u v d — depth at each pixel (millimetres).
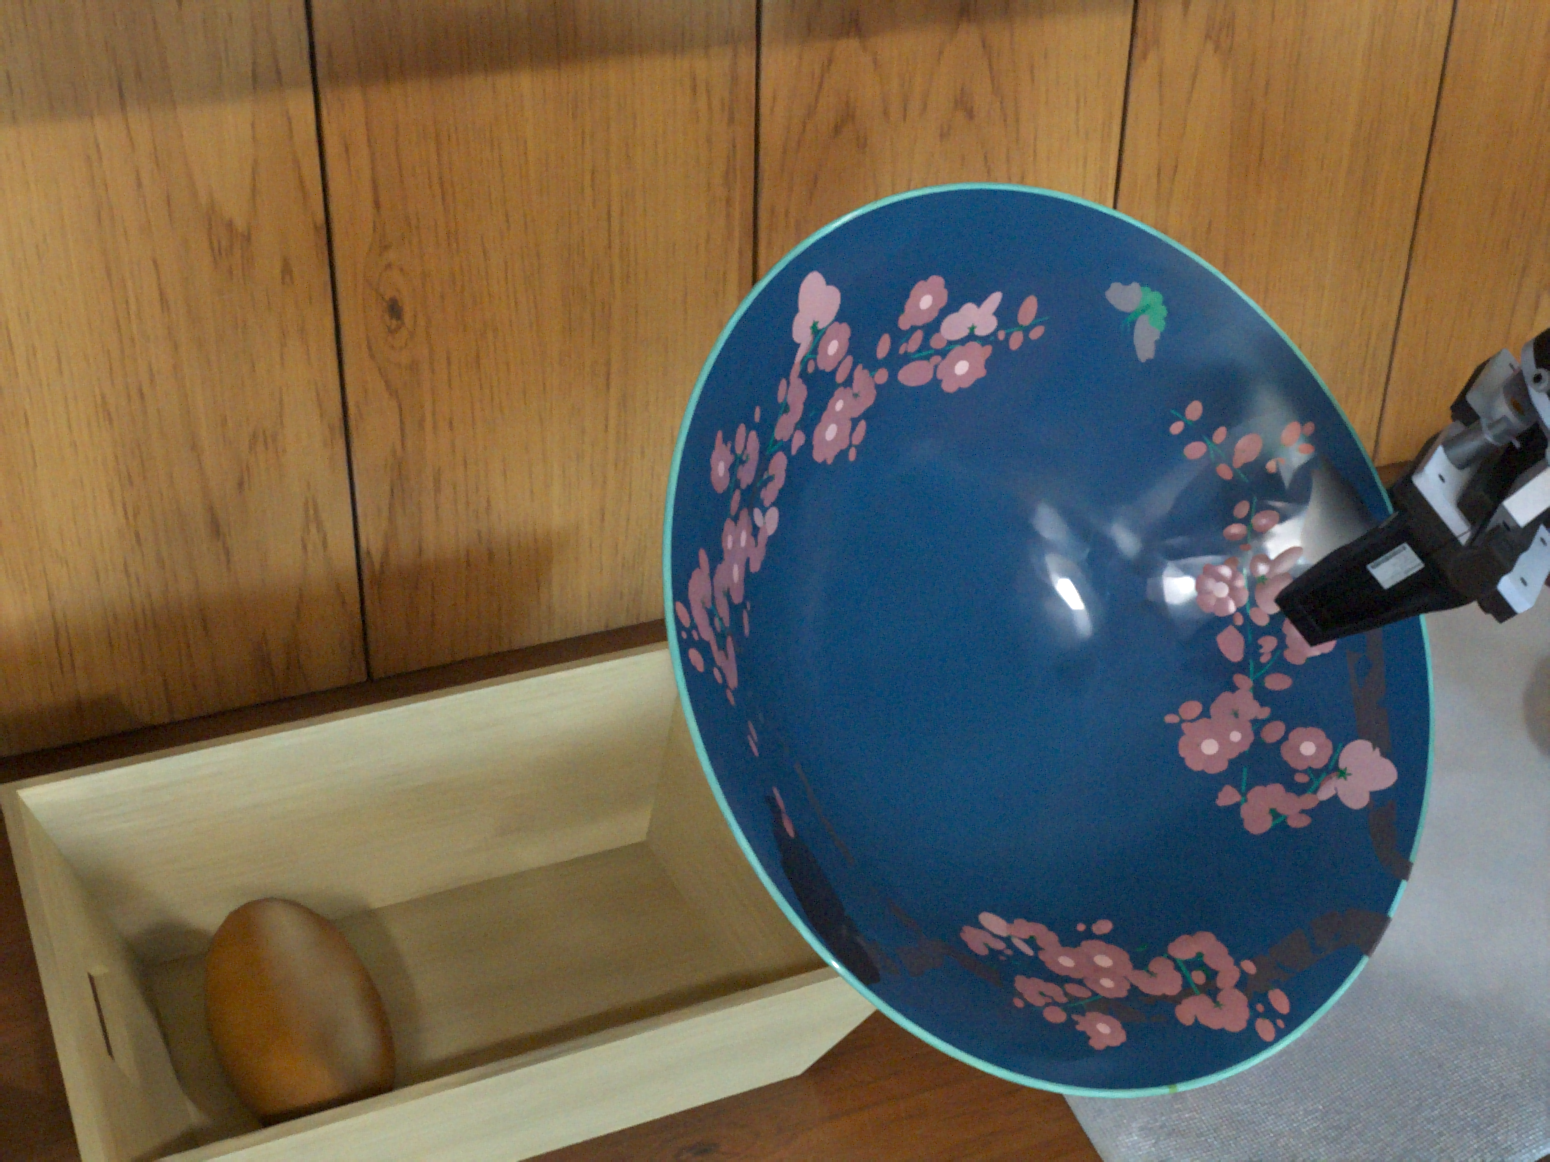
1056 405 625
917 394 606
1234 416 626
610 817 857
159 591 909
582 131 893
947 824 596
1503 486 552
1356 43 1047
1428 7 1056
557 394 947
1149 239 606
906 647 610
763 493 562
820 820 554
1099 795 619
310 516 923
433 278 895
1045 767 619
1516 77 1102
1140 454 632
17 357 836
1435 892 851
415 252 886
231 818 798
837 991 696
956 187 574
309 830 809
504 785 839
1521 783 921
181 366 866
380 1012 734
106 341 848
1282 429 625
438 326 907
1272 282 1096
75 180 813
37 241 818
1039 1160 718
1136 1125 732
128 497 883
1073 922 583
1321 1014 560
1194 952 575
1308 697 619
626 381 959
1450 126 1099
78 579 890
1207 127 1032
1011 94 975
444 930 809
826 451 589
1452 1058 765
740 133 925
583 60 879
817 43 921
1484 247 1150
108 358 851
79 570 889
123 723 931
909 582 615
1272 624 628
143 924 787
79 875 777
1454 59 1079
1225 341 620
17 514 866
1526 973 808
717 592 527
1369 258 1118
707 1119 732
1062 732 625
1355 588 598
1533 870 866
